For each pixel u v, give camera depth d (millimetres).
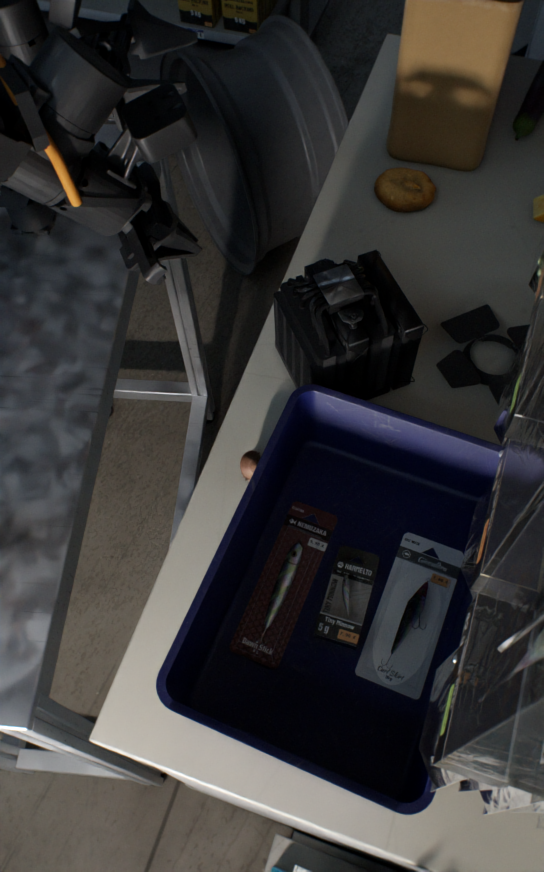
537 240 1064
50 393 944
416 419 809
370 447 880
